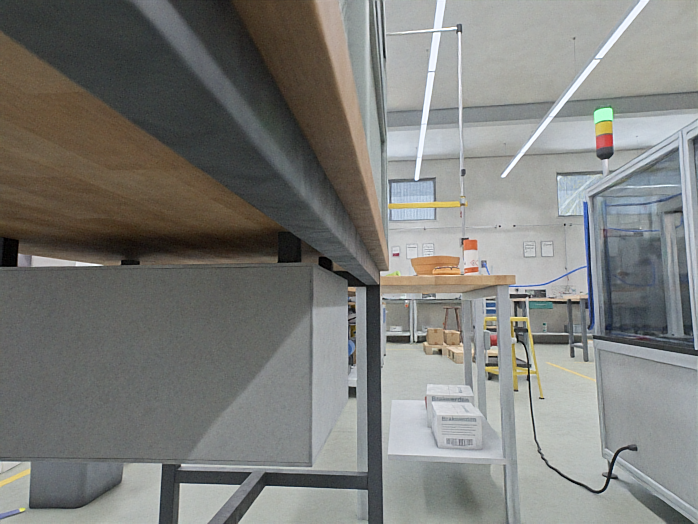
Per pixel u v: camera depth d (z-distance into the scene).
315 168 0.339
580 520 1.641
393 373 5.151
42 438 0.670
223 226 0.649
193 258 1.066
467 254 2.154
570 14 5.267
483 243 9.909
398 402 2.517
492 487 1.919
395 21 5.332
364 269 0.844
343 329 0.990
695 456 1.458
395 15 5.226
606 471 2.125
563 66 6.372
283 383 0.639
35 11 0.111
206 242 0.807
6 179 0.415
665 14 5.322
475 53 6.010
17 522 1.664
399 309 9.974
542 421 3.019
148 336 0.668
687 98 7.221
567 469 2.141
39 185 0.434
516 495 1.581
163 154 0.346
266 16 0.183
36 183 0.428
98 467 1.847
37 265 4.311
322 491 1.874
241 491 1.255
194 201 0.497
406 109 7.655
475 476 2.039
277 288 0.653
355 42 0.485
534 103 7.481
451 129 8.526
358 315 1.702
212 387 0.649
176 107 0.161
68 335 0.682
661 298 2.131
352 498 1.805
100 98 0.155
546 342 9.564
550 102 7.453
